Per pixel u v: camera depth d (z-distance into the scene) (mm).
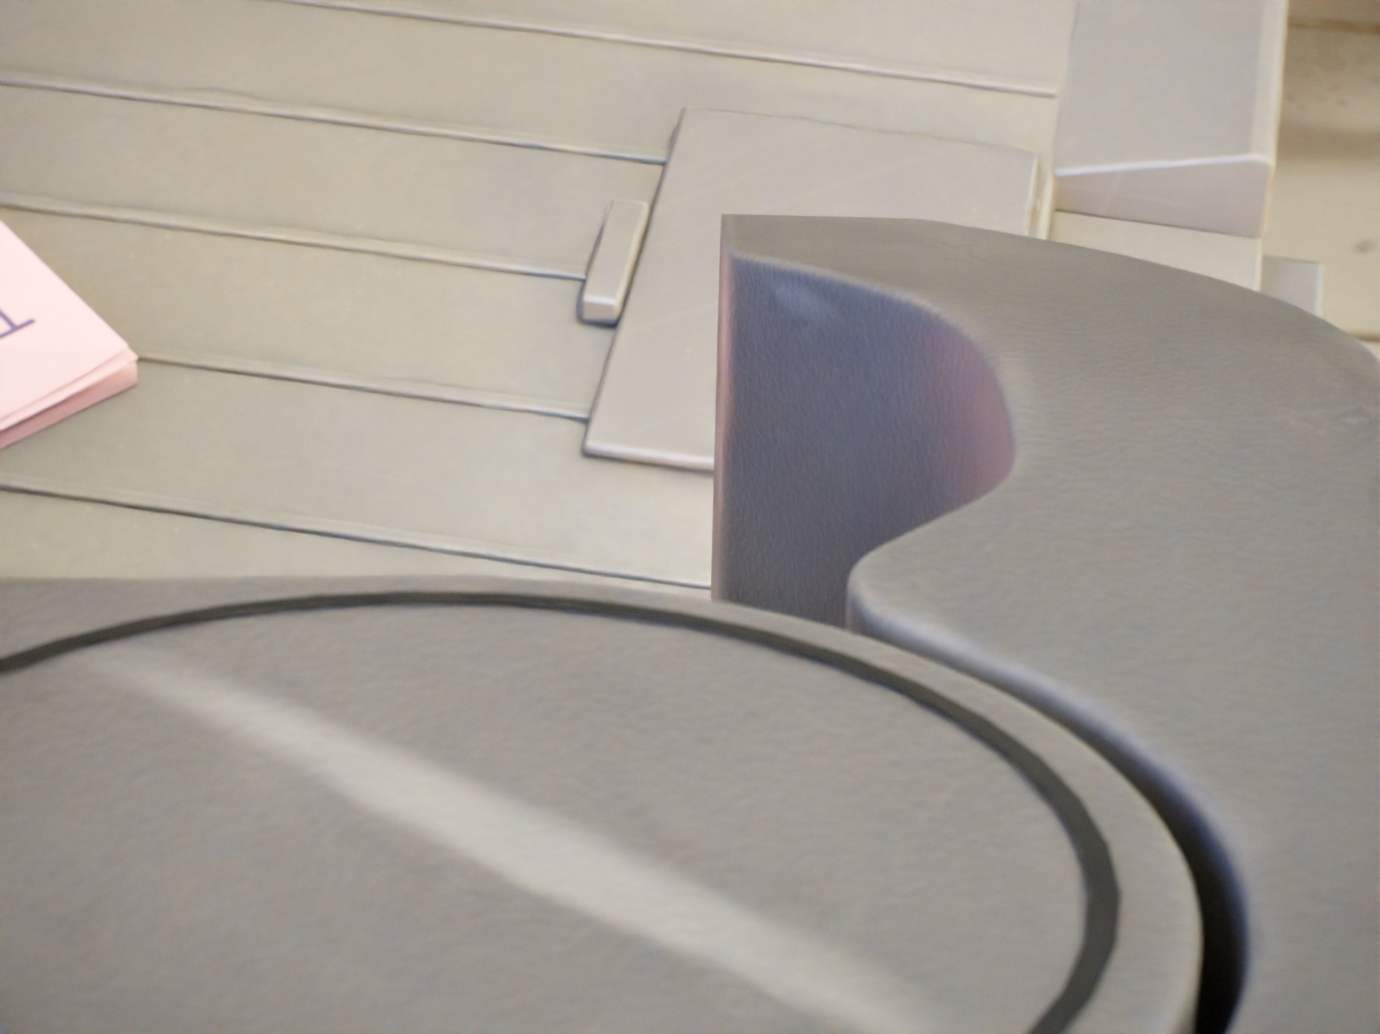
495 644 112
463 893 96
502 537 495
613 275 526
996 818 101
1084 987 92
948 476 148
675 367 515
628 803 101
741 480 170
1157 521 123
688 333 520
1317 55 2223
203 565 489
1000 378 137
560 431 510
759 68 574
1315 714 108
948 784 103
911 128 564
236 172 552
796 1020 90
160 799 101
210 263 536
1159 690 110
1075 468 127
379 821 100
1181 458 129
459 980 92
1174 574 118
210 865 97
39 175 550
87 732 105
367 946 93
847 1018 90
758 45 579
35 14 581
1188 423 132
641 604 115
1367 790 103
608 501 500
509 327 527
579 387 517
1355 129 2168
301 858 98
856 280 156
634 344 518
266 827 99
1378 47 2231
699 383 513
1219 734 107
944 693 109
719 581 176
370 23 581
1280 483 126
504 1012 90
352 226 543
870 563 119
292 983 91
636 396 510
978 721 107
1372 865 99
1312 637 114
